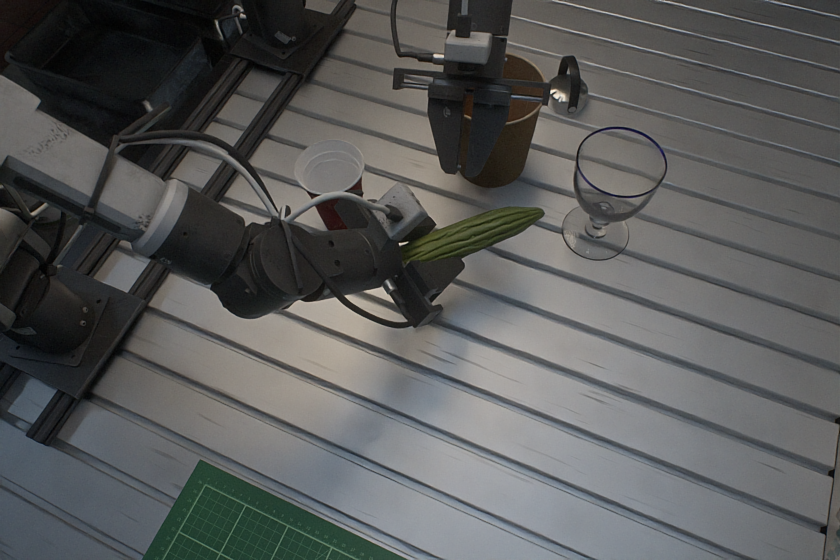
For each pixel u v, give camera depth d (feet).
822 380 2.130
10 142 1.157
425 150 2.745
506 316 2.310
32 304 1.984
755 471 1.998
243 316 1.573
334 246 1.584
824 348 2.185
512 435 2.096
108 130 5.684
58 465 2.126
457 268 2.006
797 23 2.979
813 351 2.181
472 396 2.169
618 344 2.275
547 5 3.128
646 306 2.342
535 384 2.178
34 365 2.219
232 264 1.427
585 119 2.751
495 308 2.328
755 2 3.065
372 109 2.846
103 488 2.080
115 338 2.254
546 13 3.100
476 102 1.867
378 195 2.609
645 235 2.447
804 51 2.886
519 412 2.173
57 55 6.217
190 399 2.217
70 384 2.176
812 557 1.868
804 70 2.828
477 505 1.994
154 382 2.256
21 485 2.098
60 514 2.084
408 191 1.670
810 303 2.270
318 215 2.576
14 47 5.828
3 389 2.246
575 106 2.700
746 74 2.837
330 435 2.129
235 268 1.434
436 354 2.252
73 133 1.245
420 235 2.104
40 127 1.202
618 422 2.098
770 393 2.131
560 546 1.958
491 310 2.325
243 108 2.893
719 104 2.755
